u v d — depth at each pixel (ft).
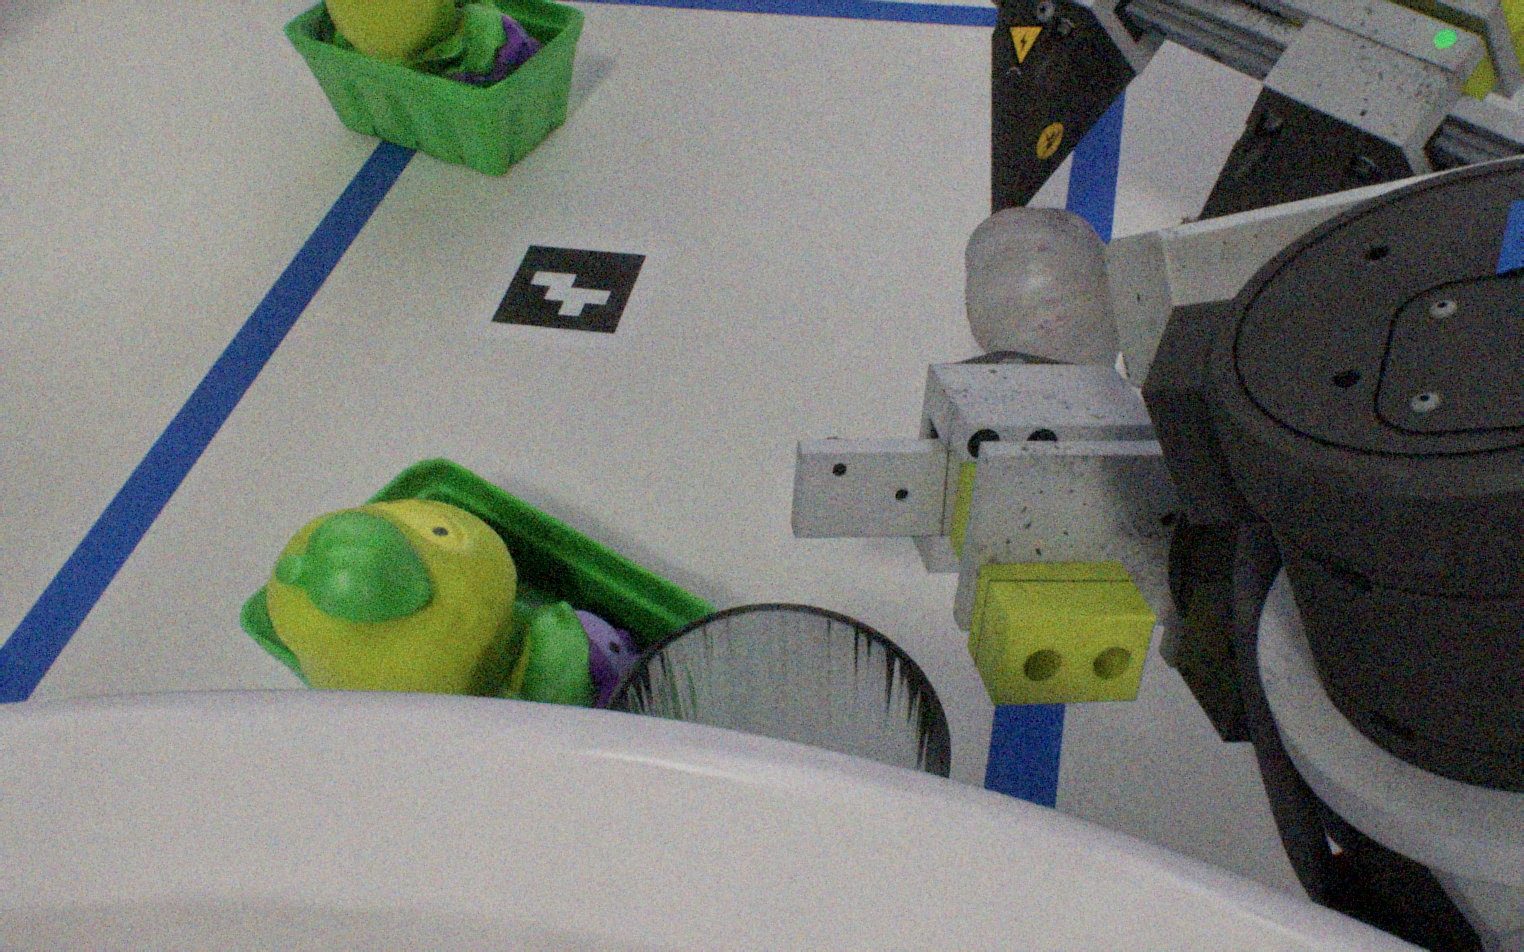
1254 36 1.264
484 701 0.279
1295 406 0.513
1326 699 0.609
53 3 2.423
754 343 1.699
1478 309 0.510
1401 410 0.487
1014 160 1.396
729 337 1.709
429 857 0.263
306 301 1.794
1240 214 0.699
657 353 1.693
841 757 0.267
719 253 1.831
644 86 2.141
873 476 0.951
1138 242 0.716
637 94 2.125
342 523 0.999
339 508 1.531
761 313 1.739
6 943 0.273
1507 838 0.523
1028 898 0.243
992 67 1.415
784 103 2.089
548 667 1.121
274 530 1.511
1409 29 1.134
